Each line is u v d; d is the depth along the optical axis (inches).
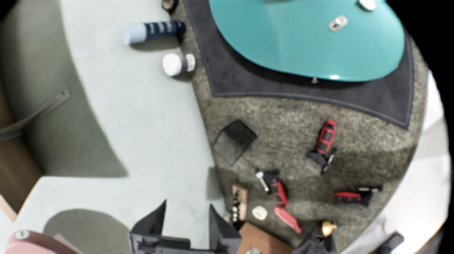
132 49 9.98
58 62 5.80
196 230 26.04
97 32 6.81
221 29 7.11
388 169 4.43
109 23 6.99
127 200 15.20
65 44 5.34
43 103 6.37
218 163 22.38
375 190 5.83
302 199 13.76
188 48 12.35
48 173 8.40
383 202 5.37
